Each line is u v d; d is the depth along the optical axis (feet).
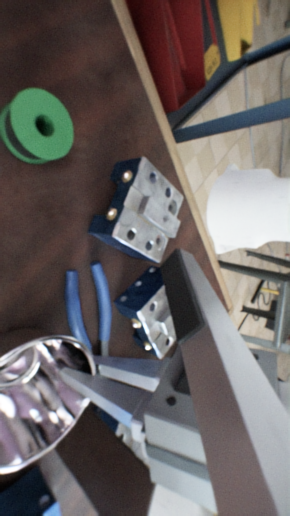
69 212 0.918
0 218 0.761
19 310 0.845
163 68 1.795
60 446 0.927
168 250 1.364
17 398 0.820
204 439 0.176
